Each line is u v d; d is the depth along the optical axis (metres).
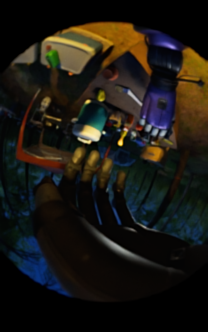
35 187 0.063
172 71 0.059
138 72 0.188
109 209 0.124
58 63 0.230
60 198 0.055
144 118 0.269
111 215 0.115
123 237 0.060
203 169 2.564
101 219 0.111
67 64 0.299
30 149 2.163
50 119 1.837
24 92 0.822
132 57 0.111
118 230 0.070
